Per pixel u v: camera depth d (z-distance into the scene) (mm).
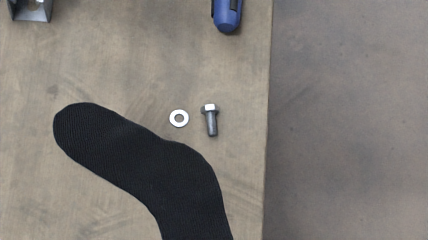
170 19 1119
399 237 1942
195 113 1068
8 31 1111
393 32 2145
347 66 2108
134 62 1095
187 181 1030
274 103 2068
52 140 1053
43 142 1052
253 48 1104
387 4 2176
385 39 2137
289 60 2113
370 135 2037
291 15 2162
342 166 2007
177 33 1111
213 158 1045
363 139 2033
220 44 1106
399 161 2012
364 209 1967
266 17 1121
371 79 2094
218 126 1061
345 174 1999
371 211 1965
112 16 1120
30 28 1113
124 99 1075
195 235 1004
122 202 1023
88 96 1076
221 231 1006
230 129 1060
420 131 2042
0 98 1074
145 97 1076
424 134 2039
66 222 1013
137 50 1101
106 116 1062
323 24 2153
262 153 1048
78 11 1123
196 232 1005
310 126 2045
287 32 2143
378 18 2160
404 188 1987
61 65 1092
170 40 1107
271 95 2076
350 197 1977
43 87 1080
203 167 1037
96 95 1077
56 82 1083
